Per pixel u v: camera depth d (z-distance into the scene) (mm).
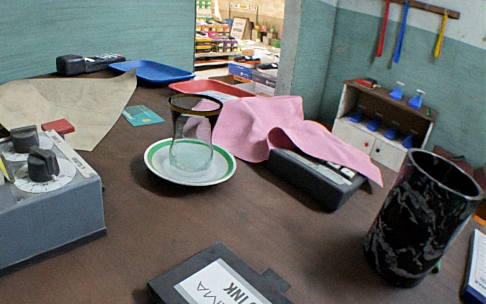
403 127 1456
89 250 242
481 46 791
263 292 180
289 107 434
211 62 4052
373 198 279
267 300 174
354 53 1633
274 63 2269
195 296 183
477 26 769
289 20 1485
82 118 473
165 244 245
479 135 956
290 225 255
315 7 1455
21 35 777
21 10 736
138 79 653
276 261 220
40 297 201
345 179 286
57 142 270
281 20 7403
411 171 155
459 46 918
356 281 189
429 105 1237
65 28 837
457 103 1047
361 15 1454
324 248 225
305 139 364
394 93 1292
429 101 1228
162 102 540
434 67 1121
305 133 386
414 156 175
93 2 835
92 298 202
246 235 249
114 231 261
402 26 1201
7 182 218
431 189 136
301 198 289
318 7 1473
